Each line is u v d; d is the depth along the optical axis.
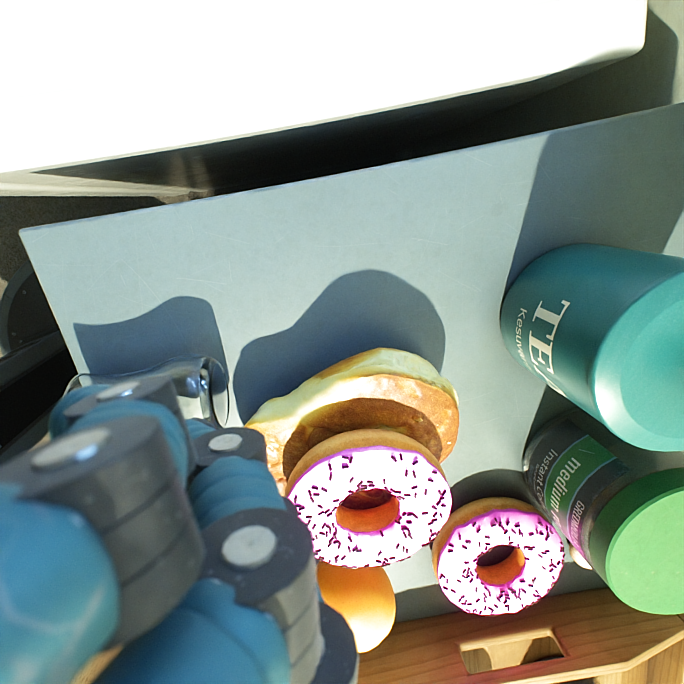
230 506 0.059
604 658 0.358
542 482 0.332
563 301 0.255
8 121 0.275
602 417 0.231
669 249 0.316
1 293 1.112
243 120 0.284
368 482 0.249
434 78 0.287
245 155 0.424
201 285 0.295
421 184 0.287
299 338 0.313
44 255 0.281
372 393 0.264
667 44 0.331
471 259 0.306
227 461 0.071
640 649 0.361
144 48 0.269
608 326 0.217
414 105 0.312
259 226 0.286
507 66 0.289
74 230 0.278
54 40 0.264
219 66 0.275
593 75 0.408
